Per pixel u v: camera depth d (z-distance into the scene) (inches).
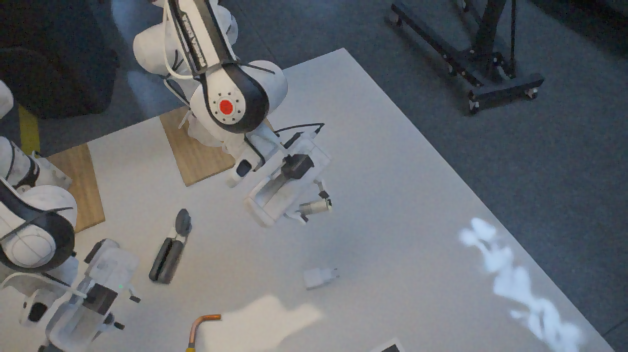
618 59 100.58
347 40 107.76
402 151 46.64
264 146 28.69
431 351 33.90
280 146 26.75
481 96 86.90
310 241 40.28
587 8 113.78
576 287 67.01
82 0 85.01
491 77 97.83
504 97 93.71
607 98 92.66
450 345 34.14
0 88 33.74
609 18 110.76
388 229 40.82
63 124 92.55
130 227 41.72
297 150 30.81
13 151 36.98
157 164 46.51
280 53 105.31
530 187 78.96
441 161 45.65
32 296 25.87
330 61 56.35
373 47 105.73
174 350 34.49
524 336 34.36
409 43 106.33
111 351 34.54
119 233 41.34
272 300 36.87
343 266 38.63
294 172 26.86
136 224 41.92
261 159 28.67
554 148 84.49
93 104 91.10
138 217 42.41
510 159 83.12
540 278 37.33
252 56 104.93
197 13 23.28
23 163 38.36
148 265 39.19
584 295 66.18
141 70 103.00
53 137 90.25
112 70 98.44
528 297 36.32
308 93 52.70
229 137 28.14
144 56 35.51
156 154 47.39
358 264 38.71
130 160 46.97
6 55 75.30
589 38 105.79
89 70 85.72
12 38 72.09
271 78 26.46
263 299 36.95
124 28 114.09
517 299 36.25
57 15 74.15
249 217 42.07
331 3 118.30
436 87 96.25
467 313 35.67
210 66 23.52
